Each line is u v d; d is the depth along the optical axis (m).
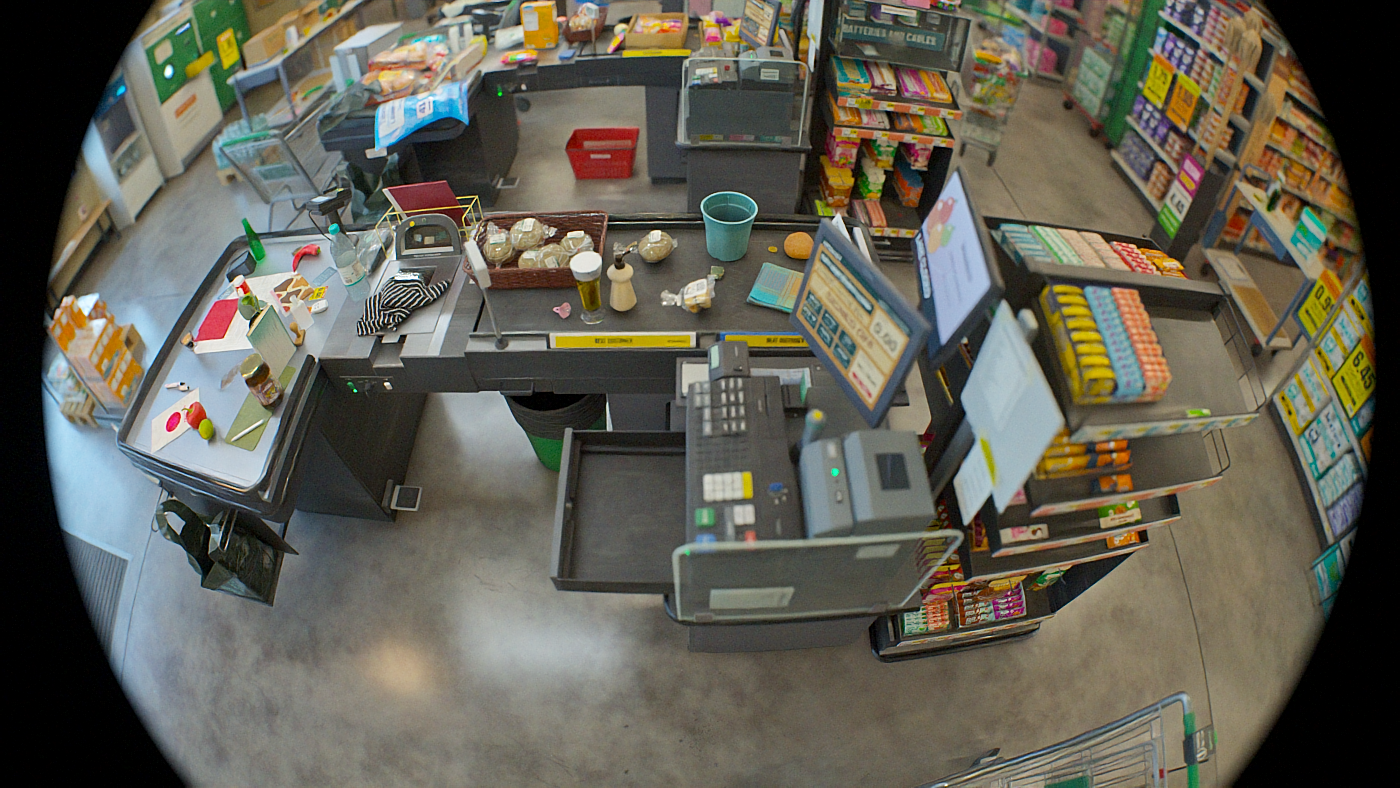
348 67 3.531
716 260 1.833
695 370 1.545
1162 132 3.515
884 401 1.209
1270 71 2.309
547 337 1.563
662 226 1.919
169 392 1.449
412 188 1.682
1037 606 1.793
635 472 1.552
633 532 1.444
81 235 2.965
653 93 3.100
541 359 1.587
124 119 3.280
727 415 1.335
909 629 1.743
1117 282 1.017
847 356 1.285
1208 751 0.690
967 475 1.091
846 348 1.282
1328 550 1.744
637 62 2.899
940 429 1.448
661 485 1.530
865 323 1.207
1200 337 1.040
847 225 1.932
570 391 1.694
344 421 1.762
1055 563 1.284
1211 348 1.026
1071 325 0.963
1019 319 0.912
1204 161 2.877
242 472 1.295
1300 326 2.345
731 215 1.847
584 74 2.934
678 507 1.492
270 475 1.283
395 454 2.154
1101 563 1.531
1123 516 1.203
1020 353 0.897
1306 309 2.296
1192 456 1.087
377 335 1.624
